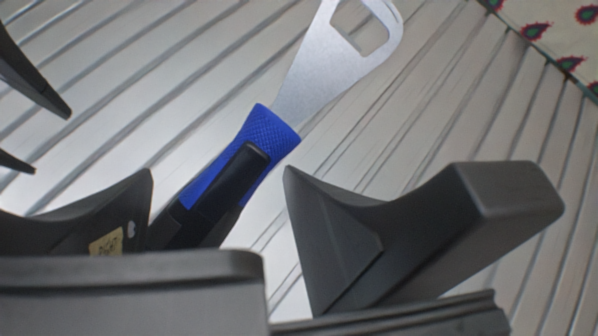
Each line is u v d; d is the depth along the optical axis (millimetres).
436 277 66
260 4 424
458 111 443
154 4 390
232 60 382
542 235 391
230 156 141
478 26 525
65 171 298
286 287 314
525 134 440
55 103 109
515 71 504
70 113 116
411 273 62
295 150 356
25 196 281
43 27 350
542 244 380
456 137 410
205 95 358
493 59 488
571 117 479
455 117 438
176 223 136
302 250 134
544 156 433
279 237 318
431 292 77
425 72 440
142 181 128
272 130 140
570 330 348
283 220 337
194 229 138
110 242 92
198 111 349
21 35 338
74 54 344
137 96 341
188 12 395
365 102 400
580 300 365
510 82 491
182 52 372
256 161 142
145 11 383
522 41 521
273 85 381
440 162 390
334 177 354
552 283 363
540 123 456
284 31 415
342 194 104
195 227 138
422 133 401
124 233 106
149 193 141
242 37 399
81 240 74
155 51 366
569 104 490
